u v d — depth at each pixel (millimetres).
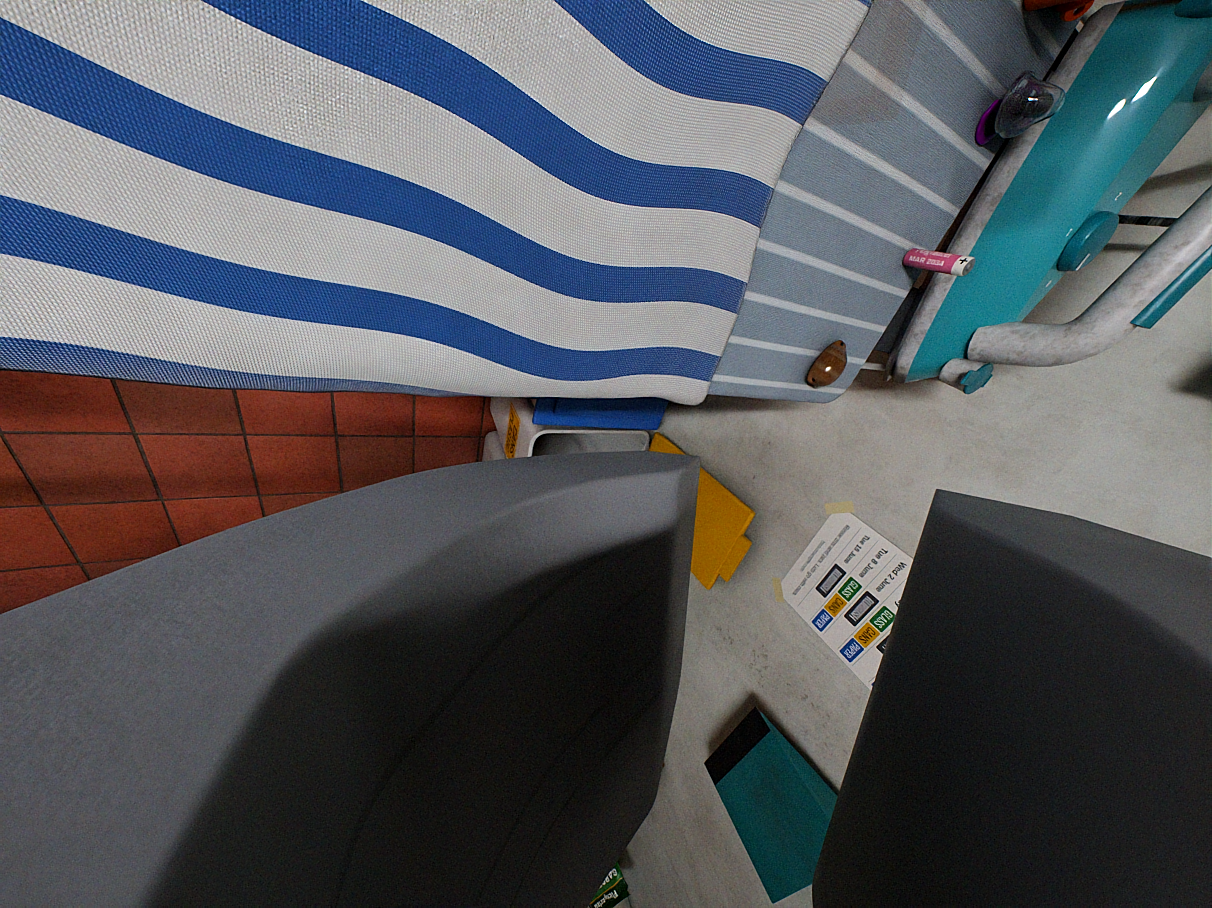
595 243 236
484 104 181
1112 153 288
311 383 222
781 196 267
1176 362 362
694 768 959
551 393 283
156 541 1071
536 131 194
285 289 191
